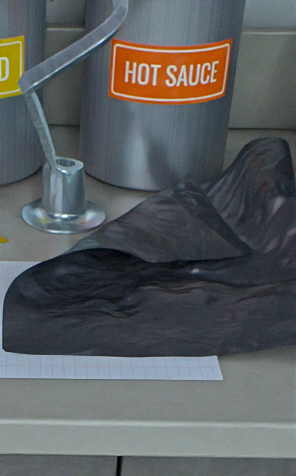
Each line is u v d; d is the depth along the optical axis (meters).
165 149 0.971
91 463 0.744
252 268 0.860
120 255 0.887
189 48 0.920
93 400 0.717
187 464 0.746
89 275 0.856
